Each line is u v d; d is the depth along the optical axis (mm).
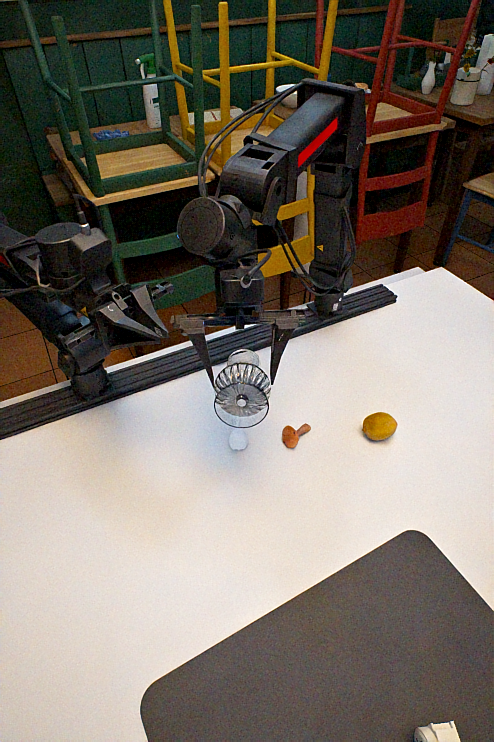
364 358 954
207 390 895
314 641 576
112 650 575
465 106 2098
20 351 2071
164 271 2535
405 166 3018
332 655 564
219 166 1562
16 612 609
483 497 720
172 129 1925
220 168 1555
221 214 499
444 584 623
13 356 2048
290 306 2285
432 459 772
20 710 533
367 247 2688
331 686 541
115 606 612
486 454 778
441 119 1966
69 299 630
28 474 763
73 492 737
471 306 1076
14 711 532
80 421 843
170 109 2534
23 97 2204
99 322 568
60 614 606
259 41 2527
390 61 1990
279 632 583
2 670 562
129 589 628
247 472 759
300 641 576
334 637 578
